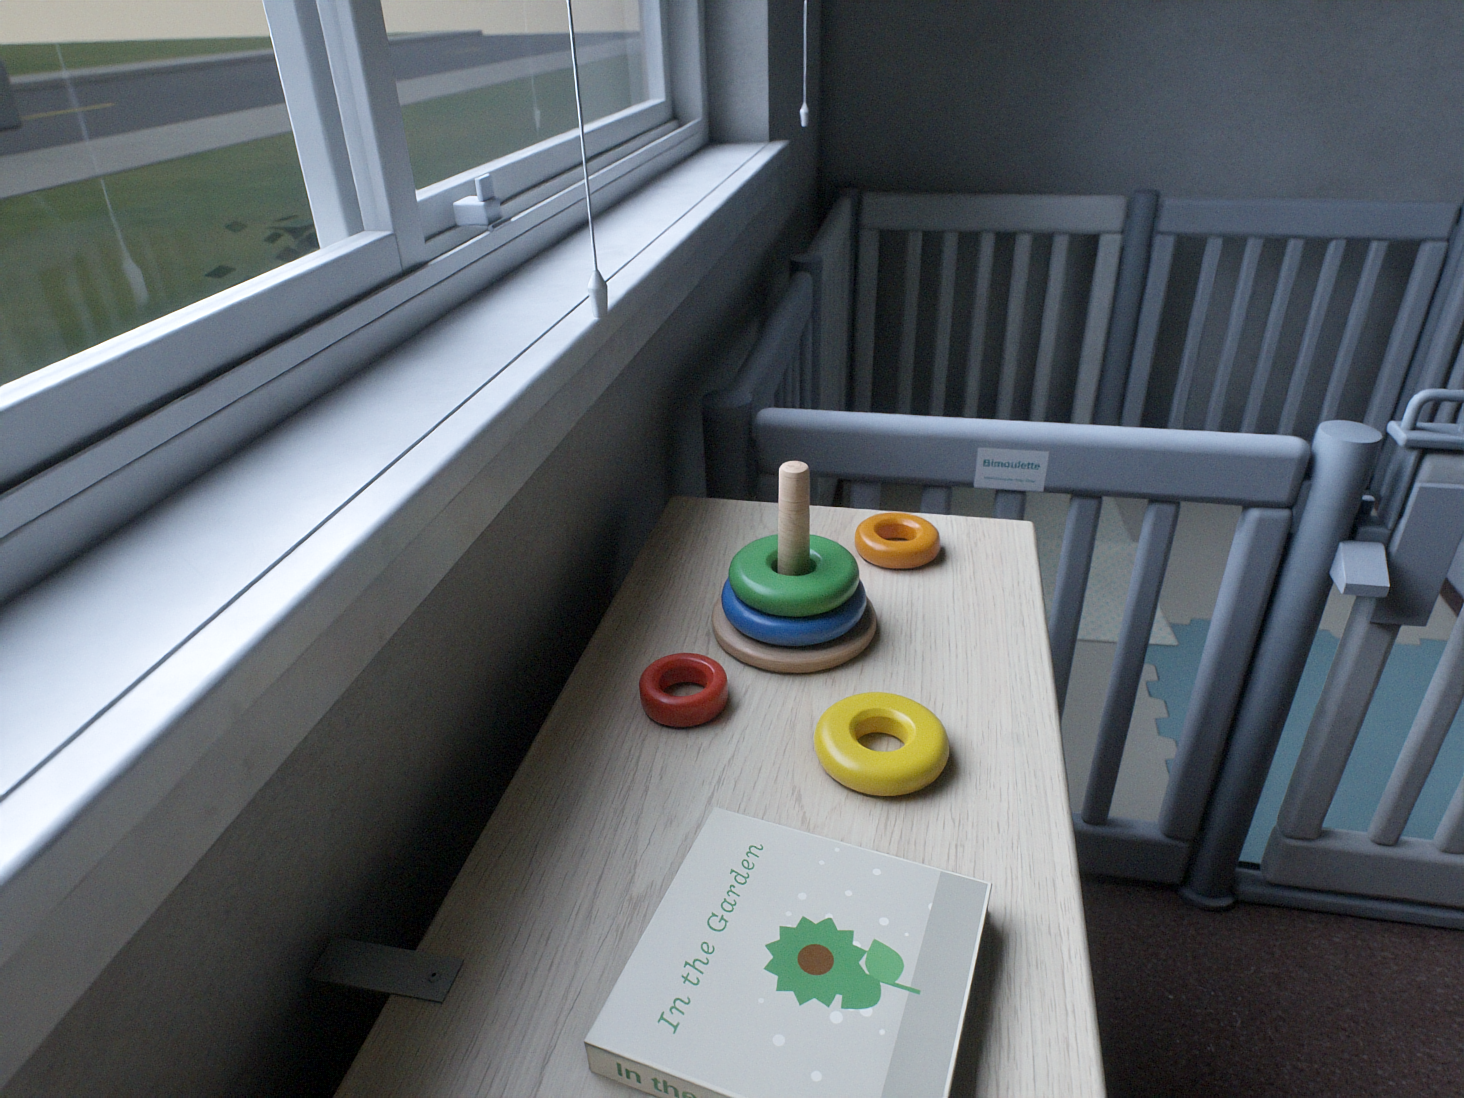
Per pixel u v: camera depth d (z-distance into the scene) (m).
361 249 0.654
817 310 1.569
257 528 0.460
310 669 0.446
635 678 0.682
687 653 0.671
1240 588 1.004
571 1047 0.445
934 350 2.191
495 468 0.622
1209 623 1.726
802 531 0.680
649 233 0.986
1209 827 1.170
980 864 0.531
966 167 2.084
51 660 0.372
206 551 0.442
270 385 0.562
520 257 0.883
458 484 0.536
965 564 0.803
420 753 0.579
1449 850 1.123
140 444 0.472
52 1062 0.336
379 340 0.669
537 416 0.682
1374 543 0.946
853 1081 0.405
